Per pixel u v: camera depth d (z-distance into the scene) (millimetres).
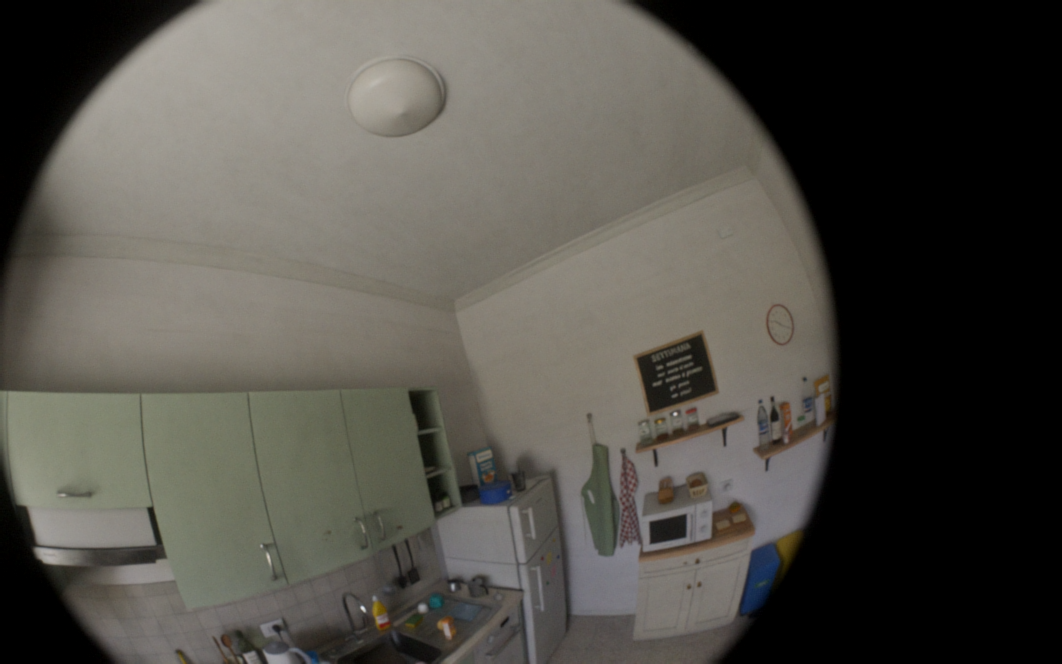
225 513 770
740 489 993
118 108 317
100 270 791
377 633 1124
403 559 1542
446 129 921
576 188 1322
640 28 289
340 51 519
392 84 610
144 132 480
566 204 1467
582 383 1928
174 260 1098
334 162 989
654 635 924
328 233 1426
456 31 490
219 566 680
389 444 1349
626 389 1698
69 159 315
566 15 360
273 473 941
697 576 868
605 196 1383
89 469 471
